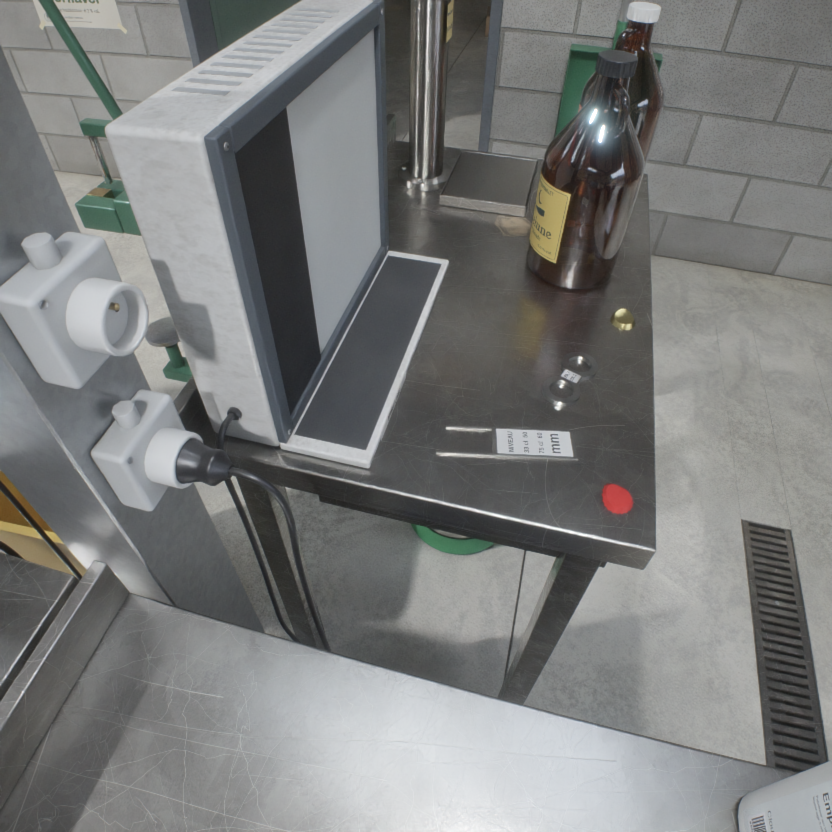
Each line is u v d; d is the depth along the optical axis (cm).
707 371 200.6
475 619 141.5
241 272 45.0
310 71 48.2
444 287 81.3
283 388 56.9
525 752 47.3
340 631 139.2
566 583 68.7
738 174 215.2
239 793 45.1
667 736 123.8
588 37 196.2
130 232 112.6
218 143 37.6
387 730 48.4
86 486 45.6
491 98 218.9
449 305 78.6
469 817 44.2
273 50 49.2
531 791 45.4
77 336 35.8
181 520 60.3
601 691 130.3
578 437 63.4
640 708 127.8
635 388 68.5
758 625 140.5
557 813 44.3
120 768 46.0
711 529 158.6
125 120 39.2
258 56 48.2
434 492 58.5
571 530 55.7
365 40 60.7
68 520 52.3
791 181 211.7
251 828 43.5
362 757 47.0
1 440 43.8
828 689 129.9
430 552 153.6
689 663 134.4
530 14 195.7
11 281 33.7
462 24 481.9
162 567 58.4
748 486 168.3
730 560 152.3
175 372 146.6
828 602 144.2
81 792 44.7
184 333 52.1
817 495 166.2
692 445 178.5
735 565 151.3
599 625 140.6
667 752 47.2
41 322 33.7
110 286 35.7
